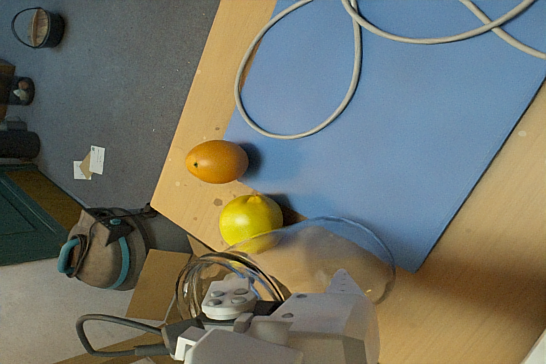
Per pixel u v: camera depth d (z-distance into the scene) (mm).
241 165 369
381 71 312
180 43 1743
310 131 347
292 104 362
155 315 1407
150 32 1856
